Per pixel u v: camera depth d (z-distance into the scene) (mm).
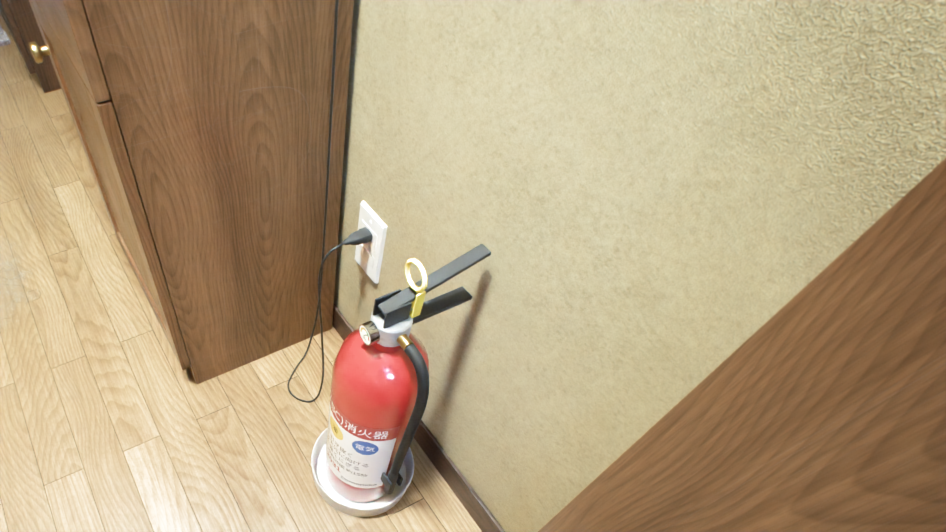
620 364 535
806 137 337
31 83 1761
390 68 673
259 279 962
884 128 304
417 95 647
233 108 697
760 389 381
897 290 295
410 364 672
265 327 1074
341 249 1011
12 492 989
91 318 1213
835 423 347
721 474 436
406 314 626
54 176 1494
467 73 564
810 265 361
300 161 810
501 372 716
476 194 624
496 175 584
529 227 571
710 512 460
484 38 526
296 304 1065
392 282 885
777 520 409
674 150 410
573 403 617
